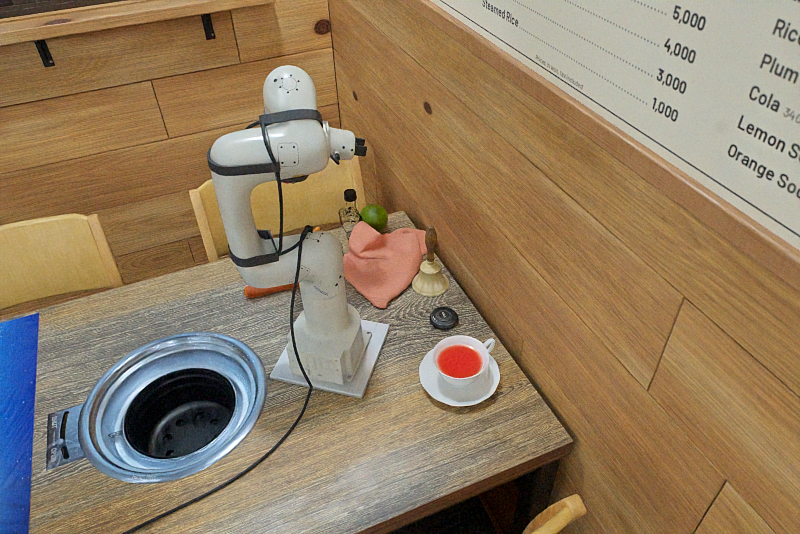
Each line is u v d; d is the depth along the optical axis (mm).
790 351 587
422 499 956
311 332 1110
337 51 1767
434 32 1125
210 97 1739
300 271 988
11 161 1632
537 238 981
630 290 793
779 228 544
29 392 1137
